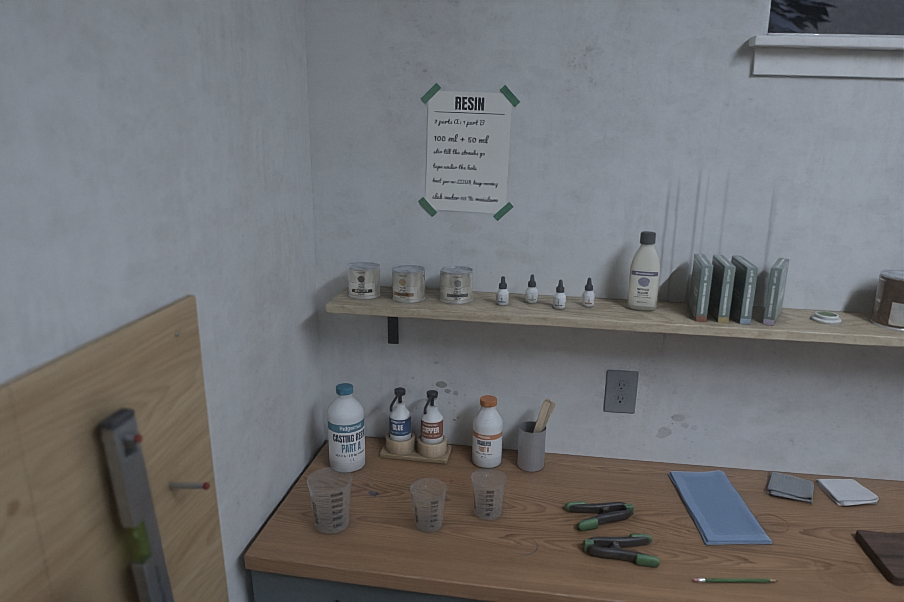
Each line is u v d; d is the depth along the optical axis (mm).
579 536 1466
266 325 1513
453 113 1627
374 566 1359
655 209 1613
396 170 1693
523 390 1804
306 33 1634
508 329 1762
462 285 1613
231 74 1281
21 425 771
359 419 1698
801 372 1664
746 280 1457
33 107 797
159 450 1062
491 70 1587
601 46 1531
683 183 1585
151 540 961
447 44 1587
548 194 1646
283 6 1495
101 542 926
